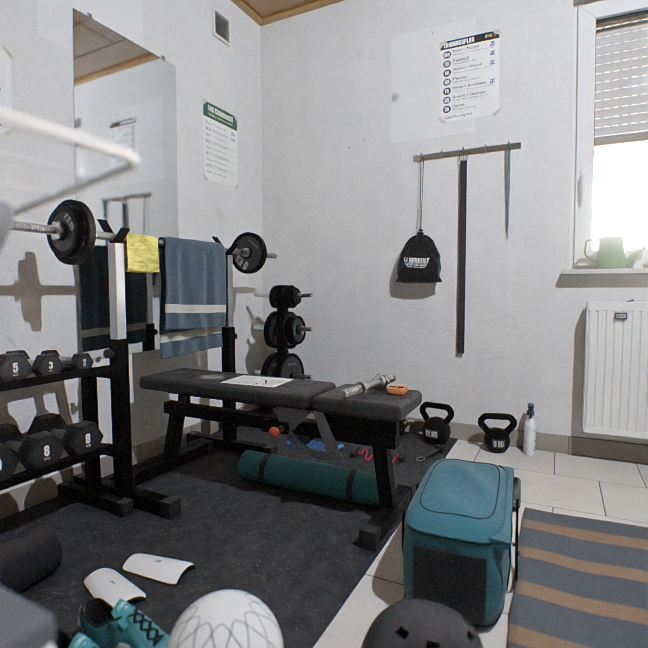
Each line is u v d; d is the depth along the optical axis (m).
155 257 1.834
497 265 2.371
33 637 0.408
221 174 2.632
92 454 1.548
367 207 2.671
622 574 1.276
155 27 2.172
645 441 2.119
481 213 2.391
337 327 2.801
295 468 1.811
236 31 2.711
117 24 1.984
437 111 2.460
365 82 2.632
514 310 2.346
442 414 2.543
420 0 2.465
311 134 2.806
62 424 1.674
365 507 1.705
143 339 2.162
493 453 2.283
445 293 2.498
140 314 2.142
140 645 0.950
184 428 2.414
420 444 2.407
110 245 1.676
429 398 2.571
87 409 1.680
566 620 1.095
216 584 1.252
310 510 1.683
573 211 2.314
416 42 2.488
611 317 2.044
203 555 1.392
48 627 0.420
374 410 1.468
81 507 1.697
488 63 2.330
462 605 1.071
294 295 2.605
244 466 1.900
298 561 1.362
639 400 2.012
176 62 2.299
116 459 1.722
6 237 0.526
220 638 0.791
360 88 2.648
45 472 1.403
